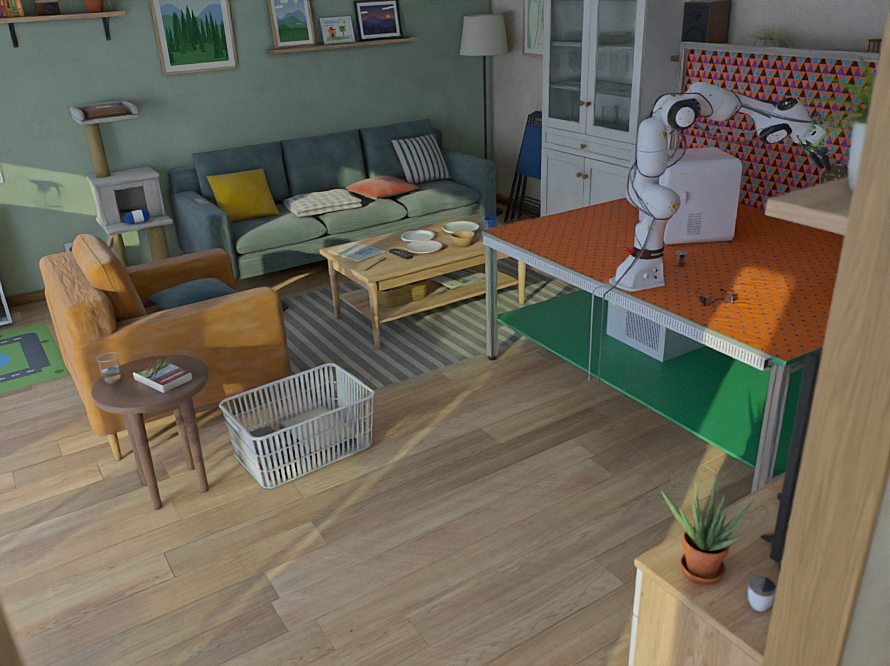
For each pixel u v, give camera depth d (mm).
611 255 3339
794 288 2924
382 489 3032
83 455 3339
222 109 5251
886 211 1087
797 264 3152
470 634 2350
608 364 3414
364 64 5699
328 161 5422
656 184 2903
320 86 5573
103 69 4775
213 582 2598
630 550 2659
